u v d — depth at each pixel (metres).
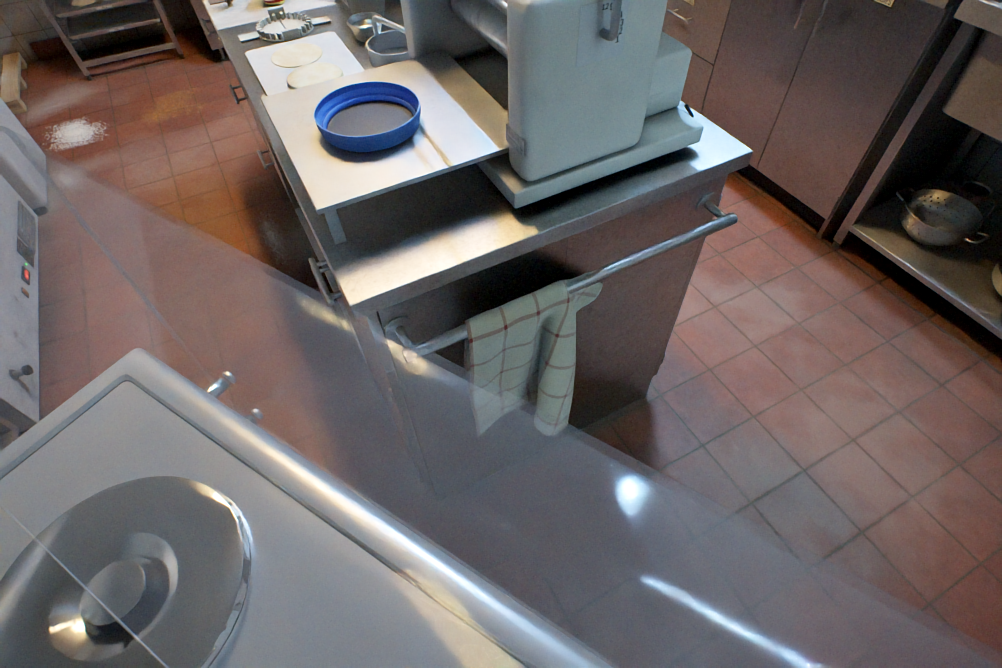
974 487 1.527
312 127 0.959
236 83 3.007
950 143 2.123
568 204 0.949
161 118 2.798
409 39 1.117
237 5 1.497
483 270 0.933
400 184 0.859
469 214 0.937
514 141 0.863
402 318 0.912
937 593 1.362
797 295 1.979
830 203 2.032
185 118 2.794
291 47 1.305
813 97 1.930
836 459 1.586
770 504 1.508
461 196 0.968
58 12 2.865
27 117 2.827
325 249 0.890
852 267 2.060
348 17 1.437
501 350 0.979
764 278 2.033
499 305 1.025
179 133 2.709
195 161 2.560
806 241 2.152
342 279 0.847
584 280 0.973
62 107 2.883
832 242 2.144
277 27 1.398
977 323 1.883
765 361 1.803
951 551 1.423
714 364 1.799
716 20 2.164
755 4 1.989
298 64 1.252
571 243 0.998
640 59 0.823
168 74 3.084
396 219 0.933
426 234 0.908
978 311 1.757
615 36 0.736
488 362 0.973
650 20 0.782
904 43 1.613
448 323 0.988
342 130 0.943
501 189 0.937
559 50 0.745
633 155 0.965
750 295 1.983
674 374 1.778
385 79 1.059
